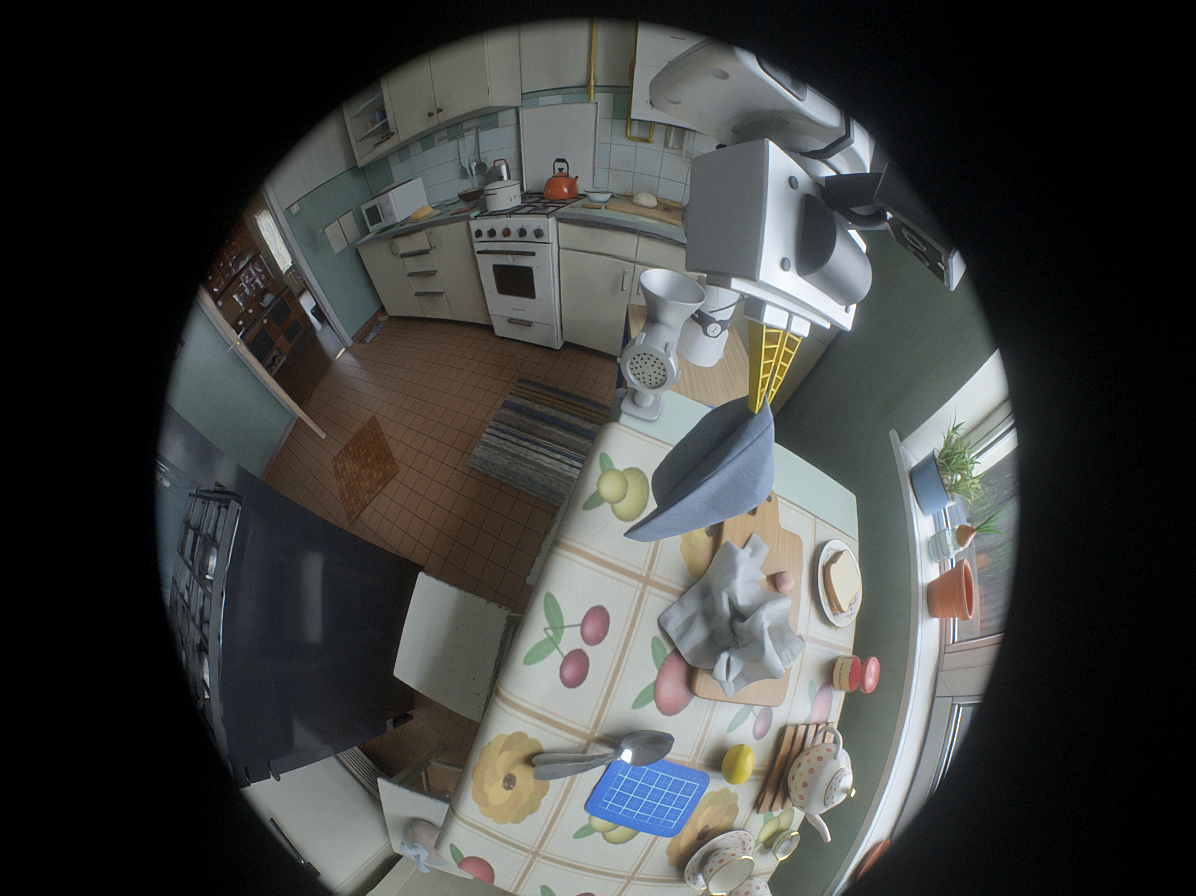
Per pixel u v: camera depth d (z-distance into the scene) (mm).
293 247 704
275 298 1318
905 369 375
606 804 272
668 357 322
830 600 371
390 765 741
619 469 470
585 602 392
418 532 1178
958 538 199
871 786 163
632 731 322
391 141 534
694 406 536
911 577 296
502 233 949
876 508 485
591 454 496
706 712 330
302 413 1115
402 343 1717
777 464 495
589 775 294
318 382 1617
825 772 187
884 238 321
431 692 572
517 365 1576
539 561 721
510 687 340
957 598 161
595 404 1459
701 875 192
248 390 870
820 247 57
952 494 229
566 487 1276
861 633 419
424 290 1445
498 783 279
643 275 328
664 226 790
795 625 359
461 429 1394
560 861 224
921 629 233
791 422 1133
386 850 339
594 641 372
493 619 660
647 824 255
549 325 1401
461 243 1077
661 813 263
